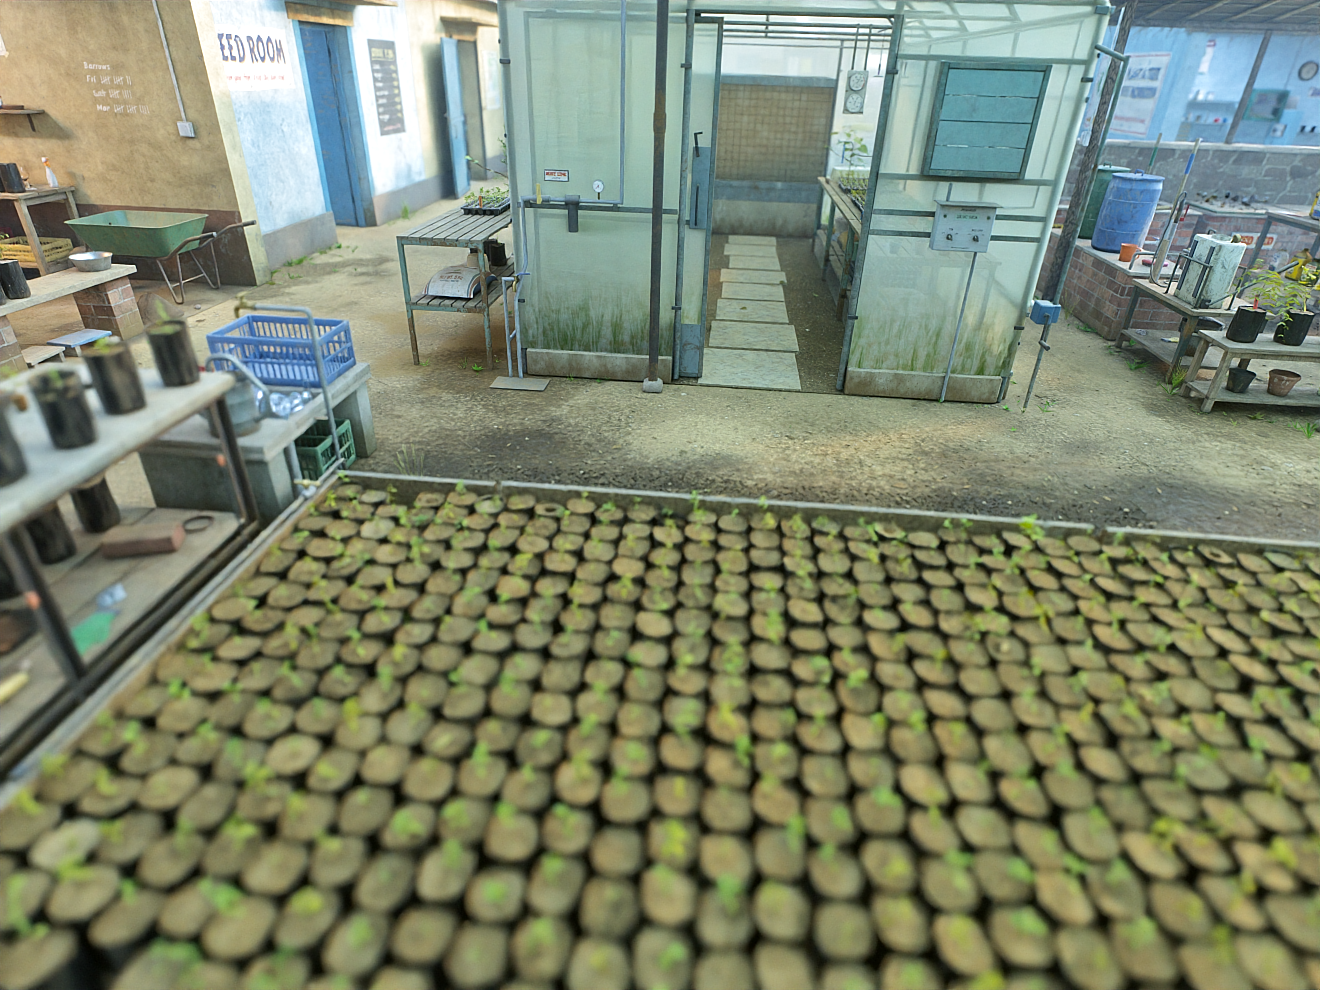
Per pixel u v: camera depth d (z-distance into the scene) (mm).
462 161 11281
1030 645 2342
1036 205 4078
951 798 1890
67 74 5809
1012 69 3729
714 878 1644
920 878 1675
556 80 4004
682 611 2455
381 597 2473
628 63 3935
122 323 5149
